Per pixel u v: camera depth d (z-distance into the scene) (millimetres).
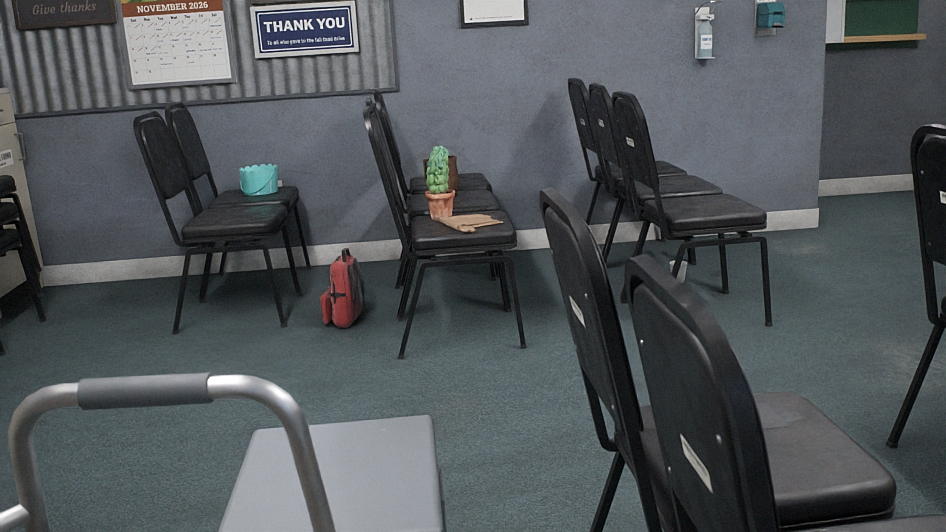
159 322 3712
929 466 2197
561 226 1294
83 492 2307
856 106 5354
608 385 1269
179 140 3850
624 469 2287
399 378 2974
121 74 4134
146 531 2106
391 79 4270
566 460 2352
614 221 4034
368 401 2801
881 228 4612
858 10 5173
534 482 2248
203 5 4067
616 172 4141
